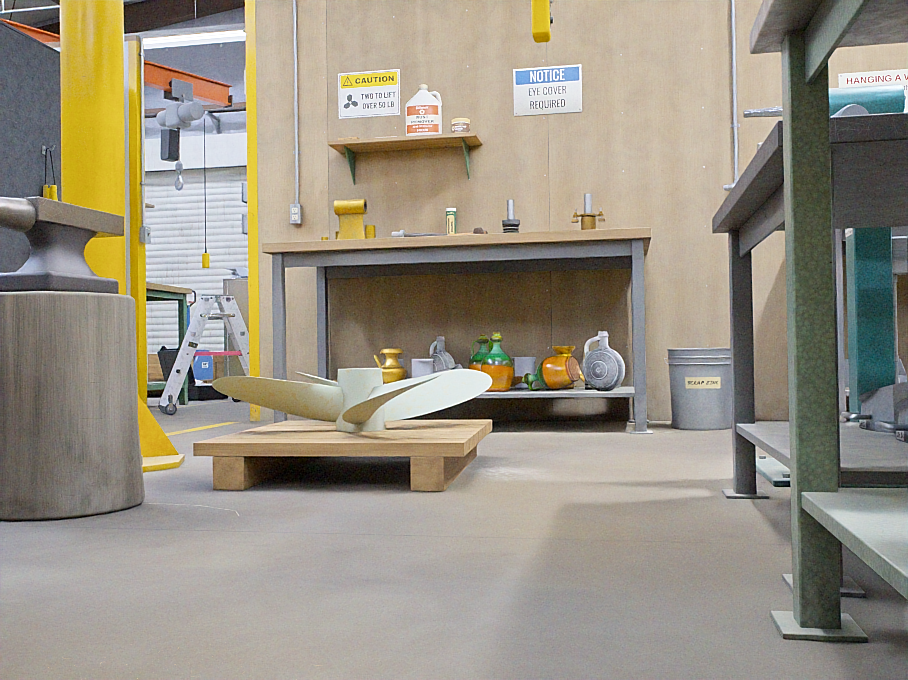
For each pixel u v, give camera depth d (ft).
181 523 6.438
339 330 16.235
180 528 6.250
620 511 6.650
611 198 15.345
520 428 14.060
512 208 14.905
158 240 38.899
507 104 15.708
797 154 3.760
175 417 17.898
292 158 16.450
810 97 3.753
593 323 15.374
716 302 14.993
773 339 14.813
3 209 6.588
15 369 6.667
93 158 9.650
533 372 14.655
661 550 5.333
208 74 38.781
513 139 15.679
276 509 6.965
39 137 17.495
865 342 8.193
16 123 16.835
